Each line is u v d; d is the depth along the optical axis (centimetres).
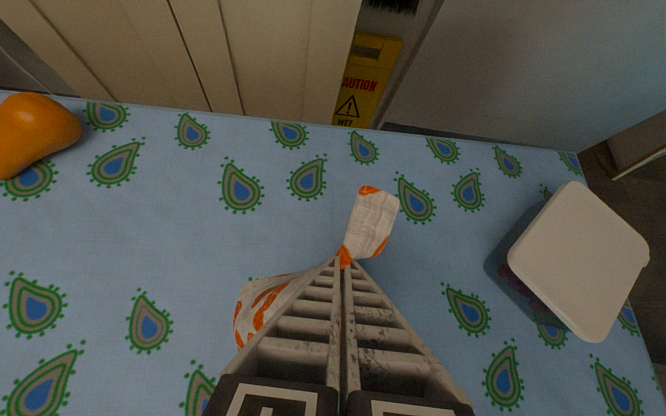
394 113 105.4
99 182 33.3
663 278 141.1
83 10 39.1
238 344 26.5
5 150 29.2
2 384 25.5
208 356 28.7
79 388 26.2
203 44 42.9
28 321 27.4
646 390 34.8
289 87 51.9
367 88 100.5
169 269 31.1
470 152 44.0
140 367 27.5
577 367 34.4
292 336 8.1
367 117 114.3
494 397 31.7
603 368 34.9
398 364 6.8
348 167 39.5
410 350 7.7
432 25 71.8
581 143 115.1
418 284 35.0
